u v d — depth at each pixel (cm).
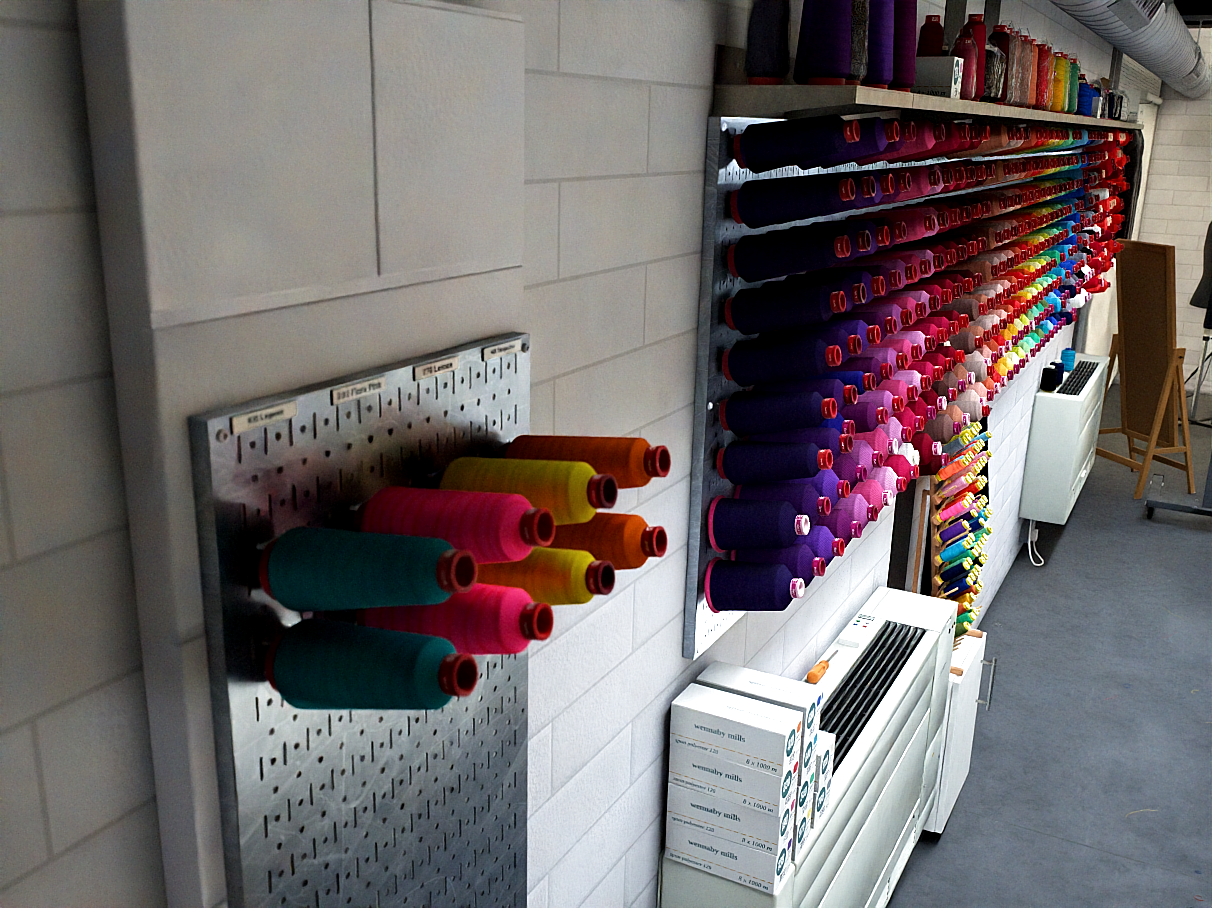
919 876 305.9
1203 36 833.1
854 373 178.7
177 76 72.3
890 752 236.3
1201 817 335.4
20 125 68.5
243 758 84.5
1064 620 469.1
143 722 84.0
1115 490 642.6
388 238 92.9
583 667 147.4
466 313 104.2
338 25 84.2
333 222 86.9
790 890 179.4
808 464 162.6
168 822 86.1
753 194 156.5
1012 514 501.1
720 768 171.6
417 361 96.8
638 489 154.3
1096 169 482.7
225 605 80.4
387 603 77.1
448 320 102.0
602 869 163.0
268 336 82.8
